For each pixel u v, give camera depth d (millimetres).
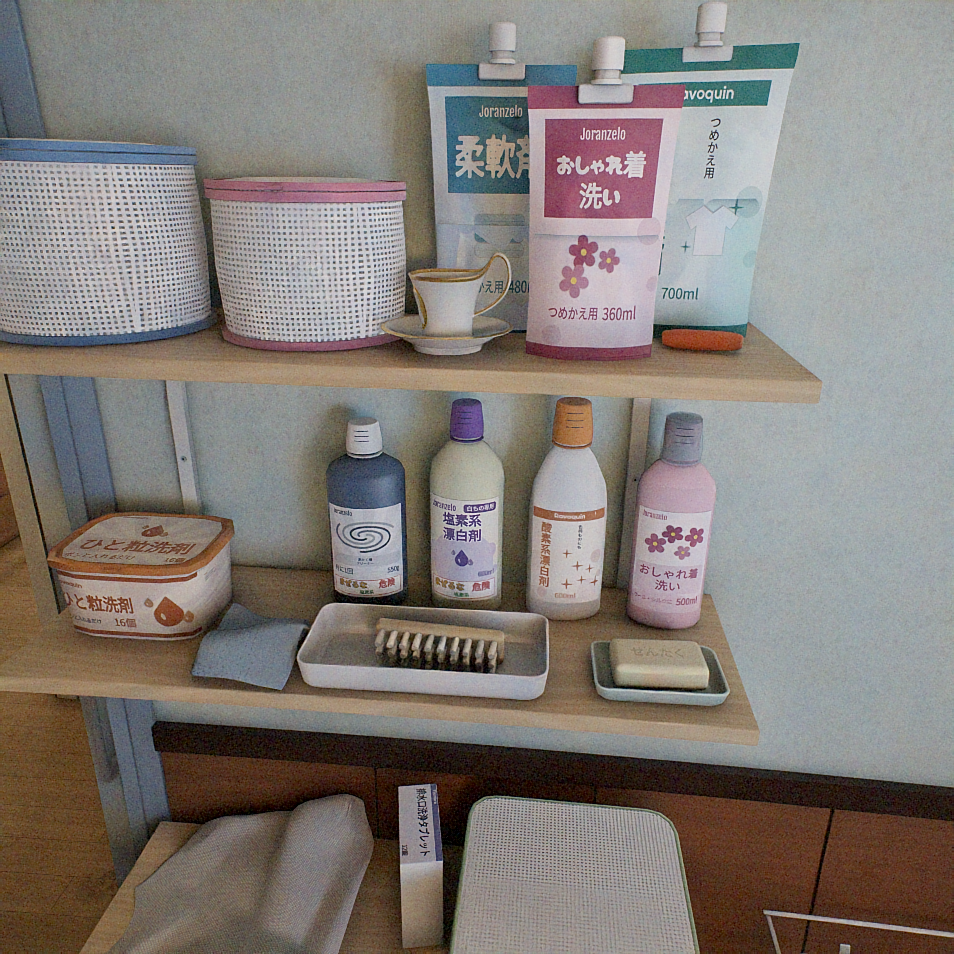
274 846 1121
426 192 843
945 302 831
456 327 685
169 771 1189
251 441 976
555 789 1125
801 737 1054
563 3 766
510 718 764
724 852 1134
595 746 1097
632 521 949
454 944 863
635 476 927
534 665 824
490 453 860
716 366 654
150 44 819
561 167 625
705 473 832
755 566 968
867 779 1066
